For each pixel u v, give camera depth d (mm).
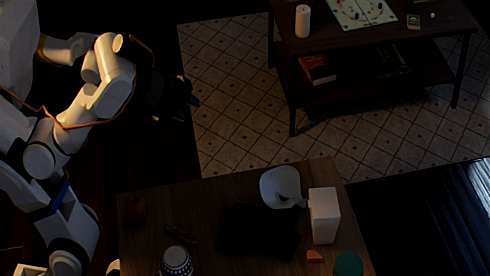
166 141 3233
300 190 1915
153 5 4049
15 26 1573
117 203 1893
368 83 3261
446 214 2900
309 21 2985
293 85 3054
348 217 1850
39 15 4001
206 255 1766
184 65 3629
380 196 2978
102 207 2948
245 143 3210
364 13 3142
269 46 3507
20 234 2843
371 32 3043
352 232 1813
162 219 1851
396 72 3292
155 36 3827
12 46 1557
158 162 3136
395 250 2771
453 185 3017
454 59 3653
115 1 4088
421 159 3125
